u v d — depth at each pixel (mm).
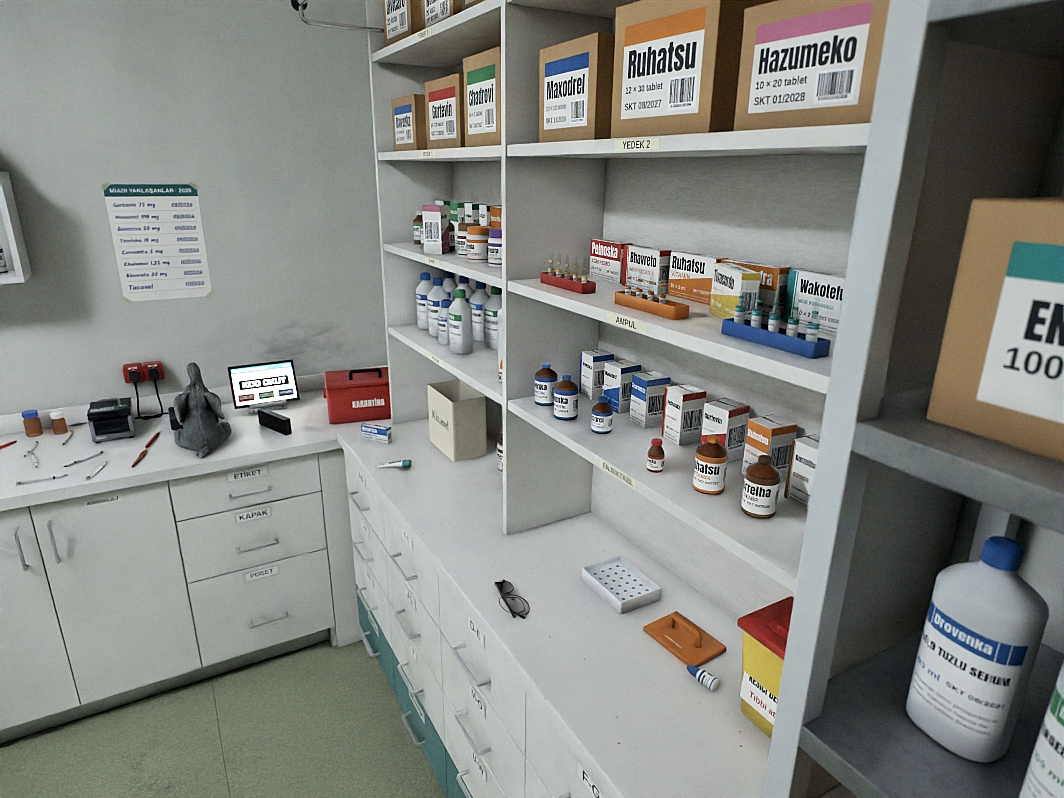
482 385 1673
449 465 2073
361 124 2729
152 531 2194
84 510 2076
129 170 2386
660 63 1012
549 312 1550
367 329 2988
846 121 766
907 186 560
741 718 1122
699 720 1117
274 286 2741
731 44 933
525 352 1549
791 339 892
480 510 1800
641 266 1349
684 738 1081
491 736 1469
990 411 579
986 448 564
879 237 574
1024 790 624
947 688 694
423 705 1931
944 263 751
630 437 1351
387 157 2030
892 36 538
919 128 546
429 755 1958
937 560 954
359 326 2966
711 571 1411
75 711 2304
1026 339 546
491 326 1984
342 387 2495
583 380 1591
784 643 1026
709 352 961
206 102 2443
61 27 2186
